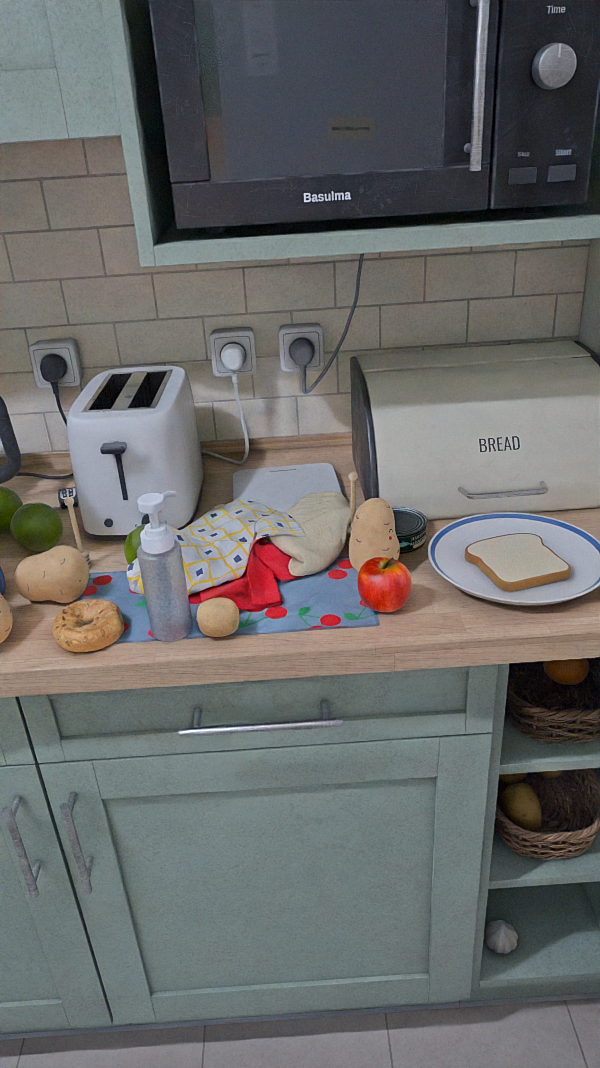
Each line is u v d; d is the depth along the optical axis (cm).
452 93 83.4
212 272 128.4
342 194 87.7
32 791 104.5
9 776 103.1
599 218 88.7
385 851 114.0
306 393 132.3
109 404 122.1
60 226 124.1
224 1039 140.5
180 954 123.8
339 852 113.8
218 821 109.7
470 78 82.7
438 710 101.4
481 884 120.2
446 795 107.8
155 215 91.5
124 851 111.9
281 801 108.3
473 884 117.1
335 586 101.7
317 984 127.9
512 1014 141.6
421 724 101.4
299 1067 135.8
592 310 129.8
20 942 120.9
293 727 95.1
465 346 135.9
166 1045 140.2
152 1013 129.8
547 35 81.1
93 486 110.6
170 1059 138.1
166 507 112.5
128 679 91.1
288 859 114.1
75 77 86.8
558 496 114.8
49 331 132.0
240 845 112.3
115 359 134.7
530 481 113.9
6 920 118.2
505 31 80.8
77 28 84.7
